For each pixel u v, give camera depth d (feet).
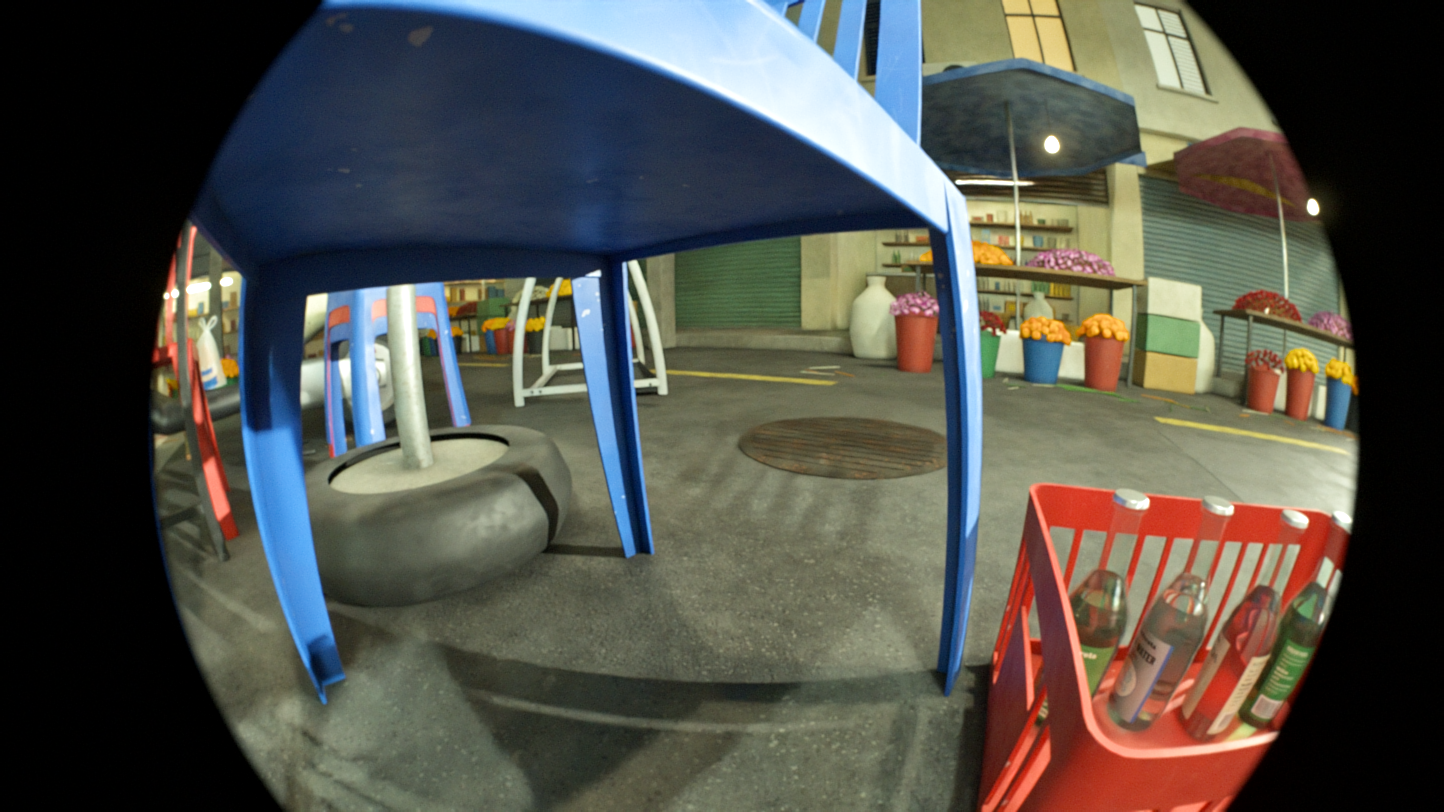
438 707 1.025
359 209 0.614
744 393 6.512
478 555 1.604
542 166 0.635
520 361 5.664
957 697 1.167
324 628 0.951
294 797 0.464
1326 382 4.329
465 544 1.560
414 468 1.986
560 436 4.266
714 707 1.200
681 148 0.623
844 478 3.124
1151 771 0.289
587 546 2.171
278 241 0.585
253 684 0.747
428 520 1.473
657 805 0.846
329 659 0.957
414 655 1.223
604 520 2.476
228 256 0.381
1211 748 0.251
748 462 3.501
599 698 1.201
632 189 0.827
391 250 0.992
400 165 0.488
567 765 0.932
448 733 0.939
